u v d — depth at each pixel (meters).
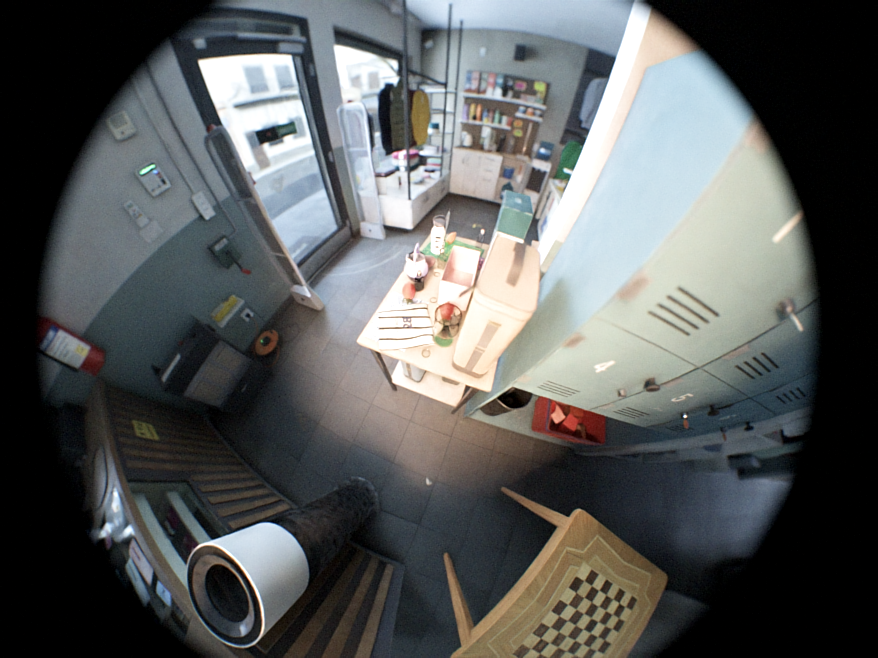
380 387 1.335
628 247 0.184
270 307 1.523
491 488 0.992
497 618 0.246
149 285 0.546
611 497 0.868
